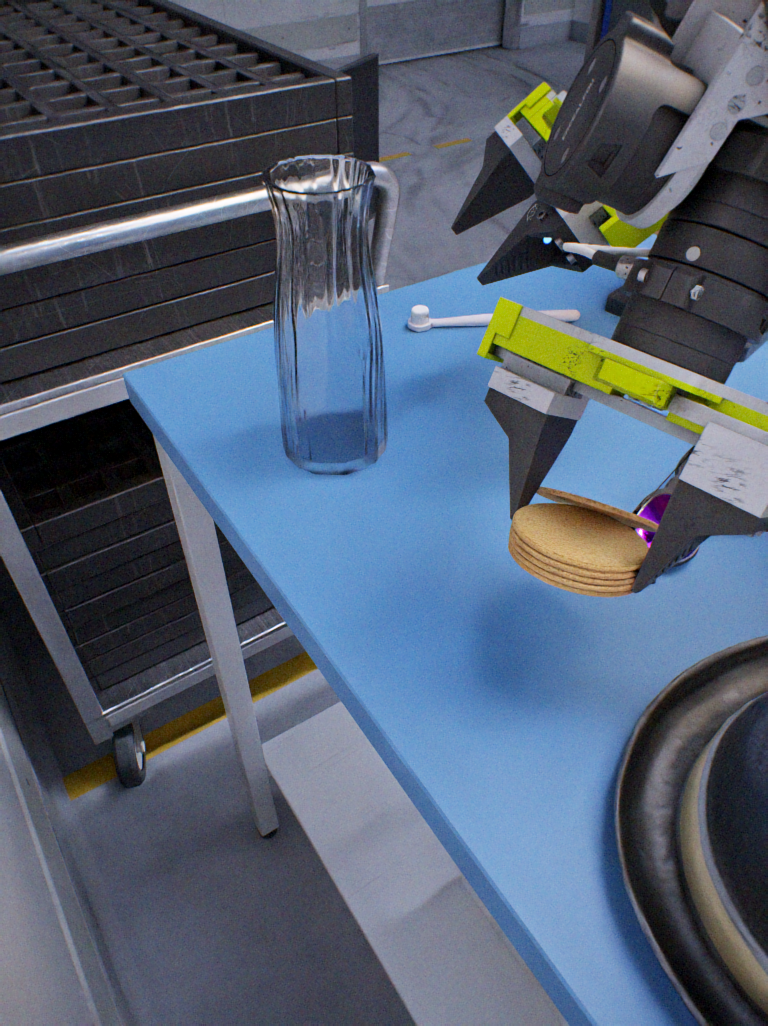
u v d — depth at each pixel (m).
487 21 5.123
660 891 0.347
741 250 0.315
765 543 0.512
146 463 1.060
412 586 0.484
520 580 0.488
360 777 1.087
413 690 0.427
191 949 1.130
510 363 0.397
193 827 1.264
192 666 1.235
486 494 0.548
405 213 3.146
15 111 0.801
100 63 0.927
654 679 0.433
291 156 0.867
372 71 2.613
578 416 0.402
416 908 0.958
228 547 1.171
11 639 1.547
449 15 4.945
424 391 0.644
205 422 0.611
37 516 0.969
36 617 0.990
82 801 1.297
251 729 1.031
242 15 4.145
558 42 5.373
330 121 0.869
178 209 0.752
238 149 0.828
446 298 0.764
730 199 0.313
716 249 0.317
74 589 1.050
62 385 0.830
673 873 0.353
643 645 0.450
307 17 4.343
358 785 1.078
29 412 0.824
